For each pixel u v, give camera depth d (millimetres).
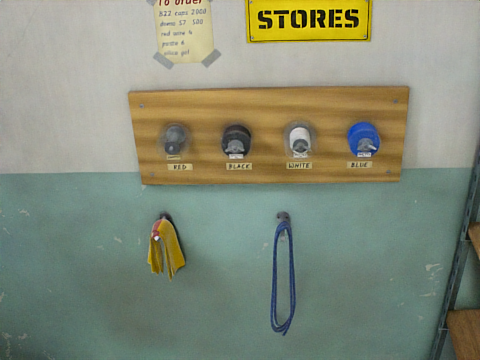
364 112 1173
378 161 1236
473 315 1445
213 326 1583
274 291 1379
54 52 1153
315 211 1341
